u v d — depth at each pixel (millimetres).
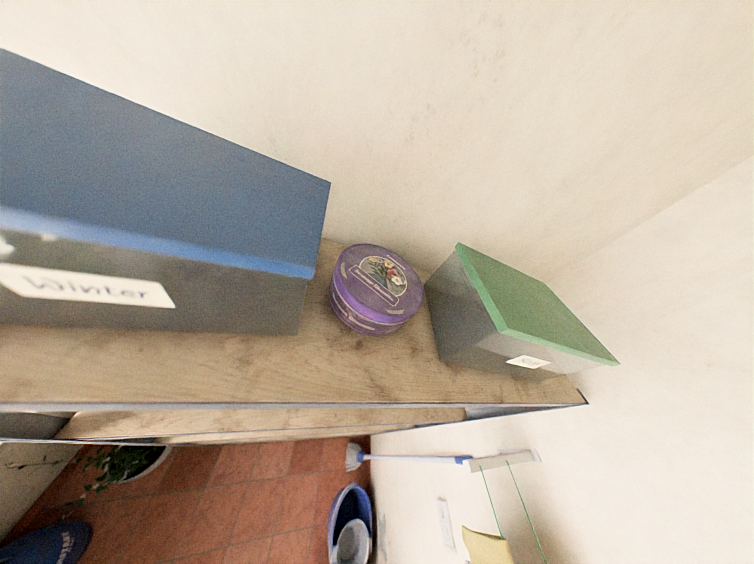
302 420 519
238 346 220
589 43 255
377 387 260
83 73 248
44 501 898
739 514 311
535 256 567
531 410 565
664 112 318
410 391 278
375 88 275
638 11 238
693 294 401
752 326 340
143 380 170
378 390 258
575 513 471
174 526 1010
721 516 323
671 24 247
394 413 638
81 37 227
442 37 243
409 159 348
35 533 743
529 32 245
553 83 283
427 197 405
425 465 964
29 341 157
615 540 410
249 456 1291
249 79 261
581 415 506
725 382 349
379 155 340
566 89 289
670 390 397
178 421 422
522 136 332
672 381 397
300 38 237
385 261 366
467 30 241
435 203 417
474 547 436
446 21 234
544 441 561
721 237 389
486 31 242
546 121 317
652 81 288
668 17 243
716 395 353
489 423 723
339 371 252
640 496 397
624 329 476
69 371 156
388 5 223
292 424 504
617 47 259
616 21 242
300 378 226
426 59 257
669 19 244
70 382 152
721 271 380
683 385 385
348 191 385
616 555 404
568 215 463
